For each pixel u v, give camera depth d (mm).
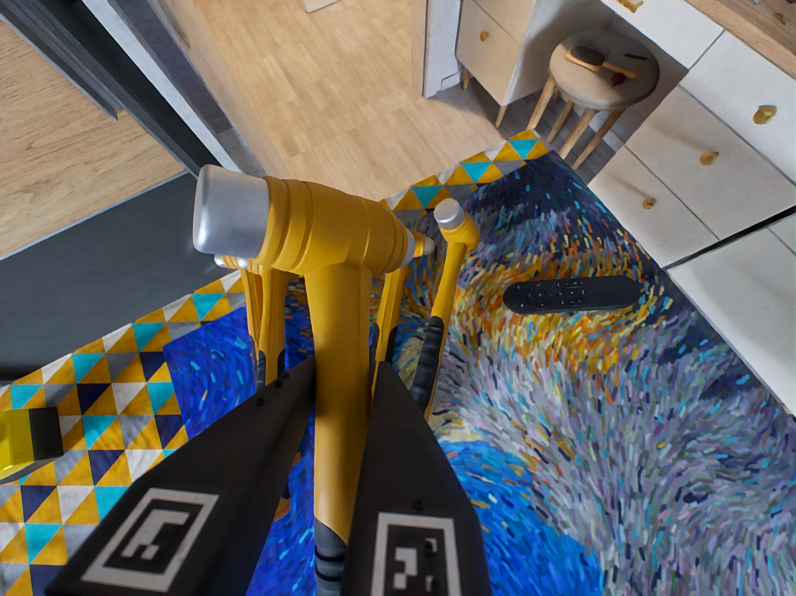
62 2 382
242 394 375
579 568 301
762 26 544
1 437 322
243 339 397
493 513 322
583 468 330
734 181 688
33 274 672
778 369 819
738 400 342
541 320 384
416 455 86
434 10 1157
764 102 584
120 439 366
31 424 346
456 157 1395
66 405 382
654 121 780
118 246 724
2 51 377
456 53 1363
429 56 1322
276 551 321
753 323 824
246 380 380
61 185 548
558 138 1400
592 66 905
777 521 304
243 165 387
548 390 358
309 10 1776
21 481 356
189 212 742
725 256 812
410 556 62
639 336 372
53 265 679
